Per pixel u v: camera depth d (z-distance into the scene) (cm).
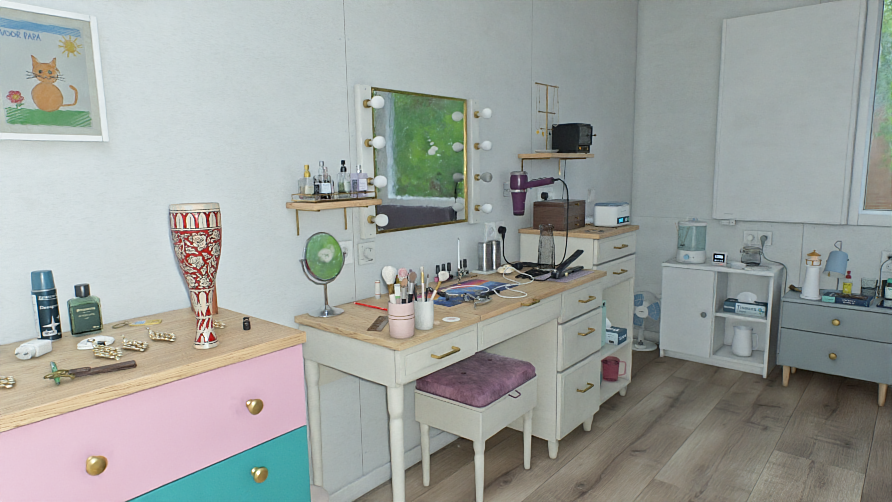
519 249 287.6
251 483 124.9
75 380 102.6
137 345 120.4
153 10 144.5
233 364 119.1
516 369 218.5
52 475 95.1
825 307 292.2
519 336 241.0
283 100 175.7
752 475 224.7
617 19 351.8
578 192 331.6
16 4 121.2
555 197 311.3
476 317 179.7
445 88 233.5
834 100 309.6
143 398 105.5
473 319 178.5
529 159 278.8
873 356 281.7
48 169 130.1
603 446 249.7
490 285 225.4
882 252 306.6
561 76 305.1
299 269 185.7
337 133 192.8
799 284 334.4
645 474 226.7
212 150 159.6
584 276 241.6
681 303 349.1
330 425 201.6
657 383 320.2
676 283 349.5
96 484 100.5
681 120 365.9
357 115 197.0
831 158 313.8
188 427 112.7
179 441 111.5
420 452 239.3
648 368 343.9
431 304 165.4
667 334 357.1
